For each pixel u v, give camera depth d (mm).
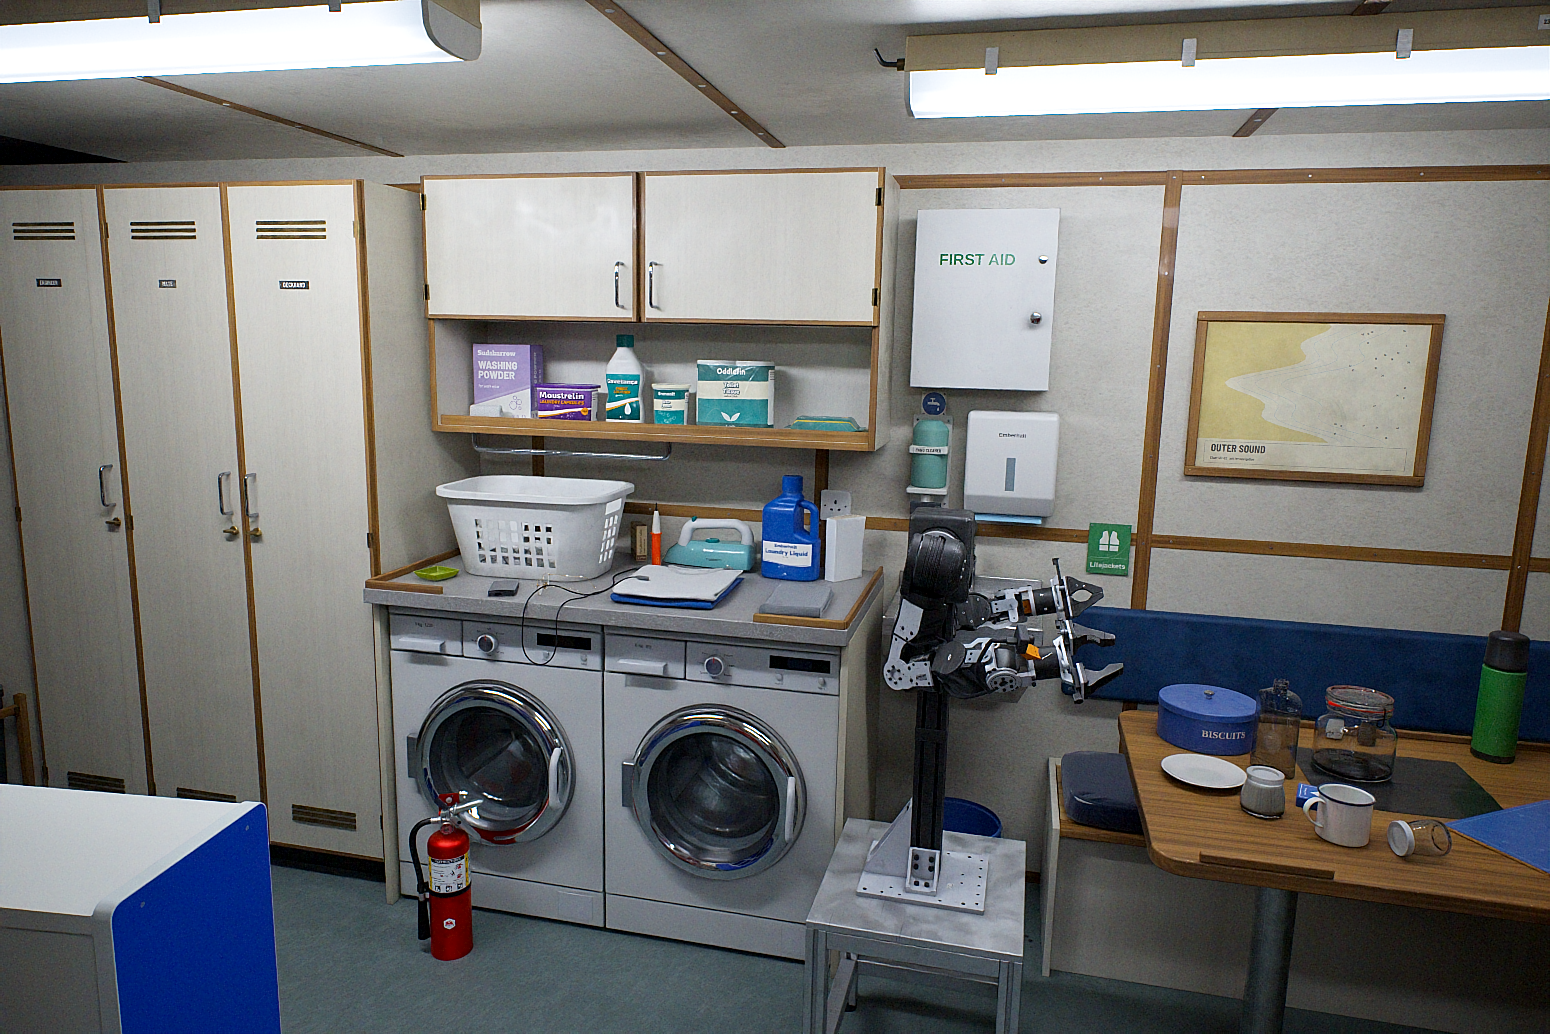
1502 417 2515
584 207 2653
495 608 2534
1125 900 2503
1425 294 2512
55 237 2781
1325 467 2615
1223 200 2586
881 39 1817
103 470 2872
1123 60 1710
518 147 2926
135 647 2944
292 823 2909
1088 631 1740
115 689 2986
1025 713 2916
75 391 2852
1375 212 2510
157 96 2386
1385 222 2508
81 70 1693
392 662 2713
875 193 2473
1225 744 2077
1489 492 2547
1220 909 2451
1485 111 2248
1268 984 1991
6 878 1425
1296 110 2277
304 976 2483
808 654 2427
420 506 2894
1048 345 2595
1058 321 2727
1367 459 2589
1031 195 2693
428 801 2703
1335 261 2548
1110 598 2808
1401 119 2342
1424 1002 2372
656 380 3009
